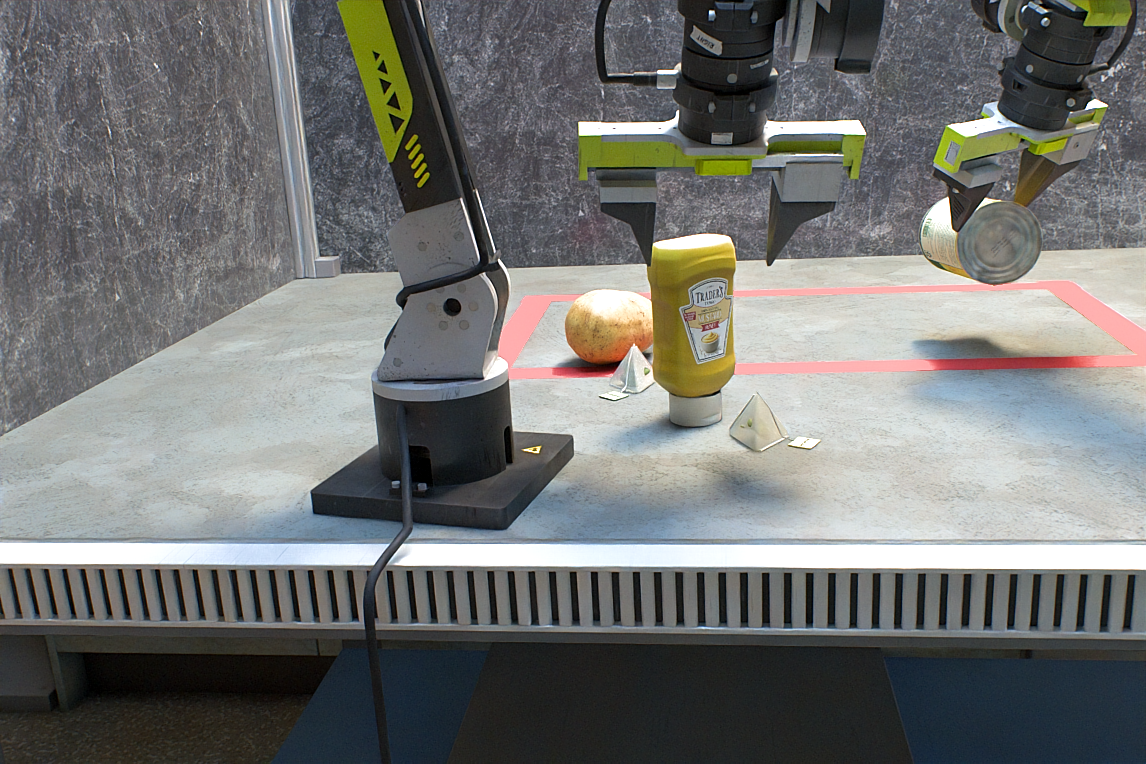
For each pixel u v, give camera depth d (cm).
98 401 102.3
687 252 81.0
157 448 87.9
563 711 106.7
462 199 68.9
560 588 64.4
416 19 64.1
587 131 70.6
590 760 98.9
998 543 63.4
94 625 69.2
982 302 121.2
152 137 119.6
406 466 68.6
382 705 64.0
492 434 72.8
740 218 152.4
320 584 66.4
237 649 195.3
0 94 94.2
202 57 131.7
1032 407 85.7
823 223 151.2
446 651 170.7
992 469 73.7
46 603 69.3
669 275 81.3
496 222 156.8
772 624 63.4
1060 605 61.2
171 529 71.6
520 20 148.5
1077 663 157.5
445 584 65.4
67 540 71.3
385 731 64.5
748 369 100.5
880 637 67.1
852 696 106.4
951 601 61.6
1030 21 84.5
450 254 69.4
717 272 83.1
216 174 134.9
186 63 127.7
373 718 154.0
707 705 106.3
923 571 61.2
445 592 65.5
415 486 70.8
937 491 70.6
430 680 162.8
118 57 113.1
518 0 147.8
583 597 64.4
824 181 71.2
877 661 112.2
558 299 135.4
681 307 82.0
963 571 60.9
